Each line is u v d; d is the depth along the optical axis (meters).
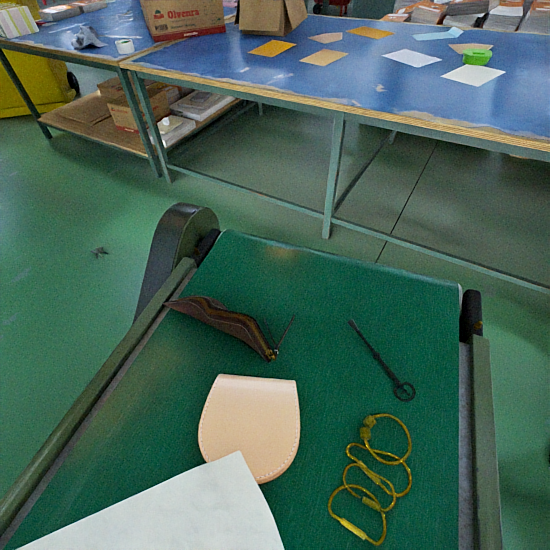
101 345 1.450
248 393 0.414
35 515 0.358
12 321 1.556
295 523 0.344
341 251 1.776
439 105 1.208
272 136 2.677
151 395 0.441
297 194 2.136
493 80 1.344
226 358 0.472
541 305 1.497
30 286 1.698
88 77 3.815
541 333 1.403
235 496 0.356
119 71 1.802
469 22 2.056
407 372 0.448
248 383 0.424
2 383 1.350
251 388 0.418
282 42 1.801
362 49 1.685
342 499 0.356
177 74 1.559
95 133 2.450
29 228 2.014
